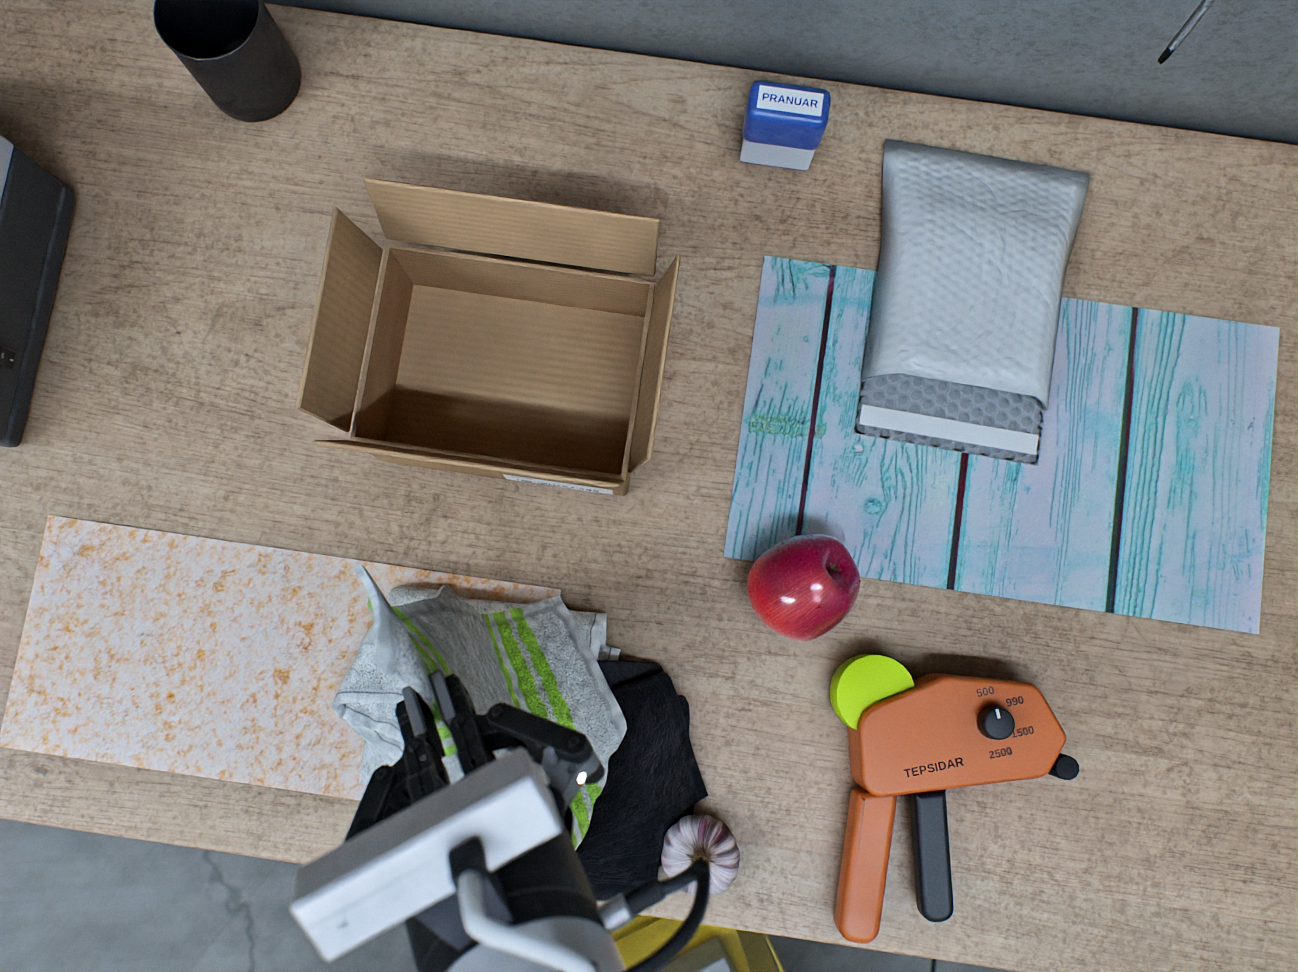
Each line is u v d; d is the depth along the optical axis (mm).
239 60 791
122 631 821
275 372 849
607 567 830
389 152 874
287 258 862
